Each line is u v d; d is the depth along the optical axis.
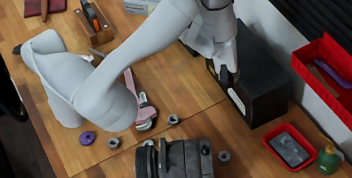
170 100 1.604
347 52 1.171
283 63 1.567
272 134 1.478
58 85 1.158
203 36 1.130
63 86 1.148
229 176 1.430
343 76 1.223
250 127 1.503
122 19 1.834
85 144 1.530
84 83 1.015
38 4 1.908
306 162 1.404
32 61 1.265
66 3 1.913
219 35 1.121
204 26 1.119
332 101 1.151
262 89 1.406
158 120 1.564
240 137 1.500
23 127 2.653
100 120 1.000
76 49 1.771
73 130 1.575
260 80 1.424
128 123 1.018
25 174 2.488
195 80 1.640
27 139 2.607
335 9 1.143
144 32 0.994
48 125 1.595
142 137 1.534
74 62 1.158
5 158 2.552
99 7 1.883
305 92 1.518
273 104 1.461
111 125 1.011
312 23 1.255
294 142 1.460
